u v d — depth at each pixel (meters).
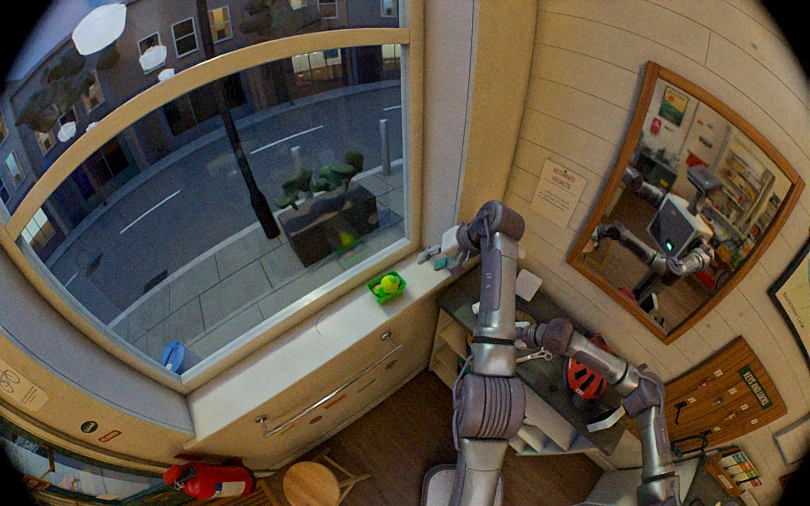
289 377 0.637
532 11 0.375
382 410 1.472
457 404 0.318
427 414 1.450
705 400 0.365
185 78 0.215
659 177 0.391
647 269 0.523
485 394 0.295
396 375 1.364
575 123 0.525
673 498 0.132
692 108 0.226
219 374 0.620
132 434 0.289
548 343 0.534
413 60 0.463
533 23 0.407
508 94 0.541
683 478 0.345
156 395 0.408
